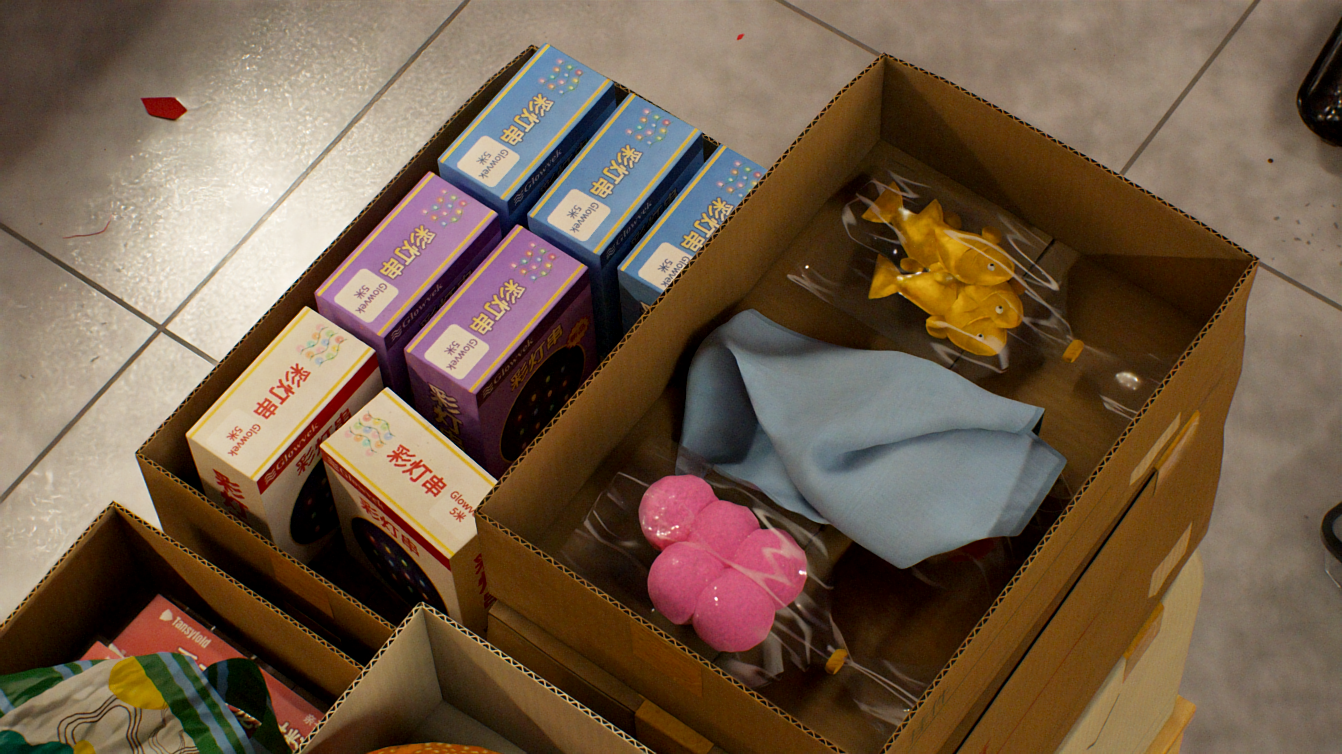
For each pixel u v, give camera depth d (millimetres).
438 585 2000
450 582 1975
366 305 2042
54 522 2634
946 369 1805
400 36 2885
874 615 1801
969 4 2879
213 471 2016
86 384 2703
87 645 2101
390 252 2063
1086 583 1837
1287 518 2591
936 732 1728
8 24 2910
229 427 1998
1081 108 2814
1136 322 1896
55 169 2822
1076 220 1898
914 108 1921
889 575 1814
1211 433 1951
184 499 2034
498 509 1759
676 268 2048
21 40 2899
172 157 2824
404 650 1739
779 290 1918
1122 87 2824
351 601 1970
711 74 2849
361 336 2051
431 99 2847
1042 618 1801
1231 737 2491
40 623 2031
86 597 2068
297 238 2774
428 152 2153
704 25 2878
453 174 2101
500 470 2106
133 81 2870
